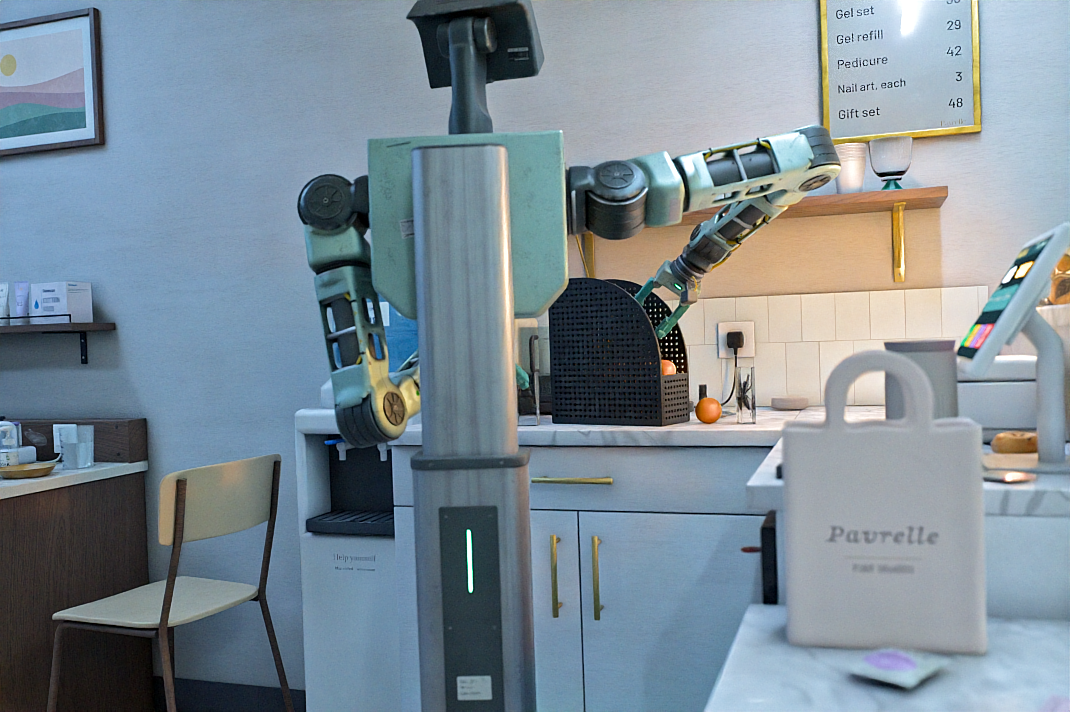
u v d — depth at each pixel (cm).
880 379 219.9
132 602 242.3
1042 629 100.2
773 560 115.0
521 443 190.5
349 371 148.0
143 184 284.5
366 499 237.7
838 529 96.3
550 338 202.2
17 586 242.8
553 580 186.7
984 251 213.0
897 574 94.8
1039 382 118.6
